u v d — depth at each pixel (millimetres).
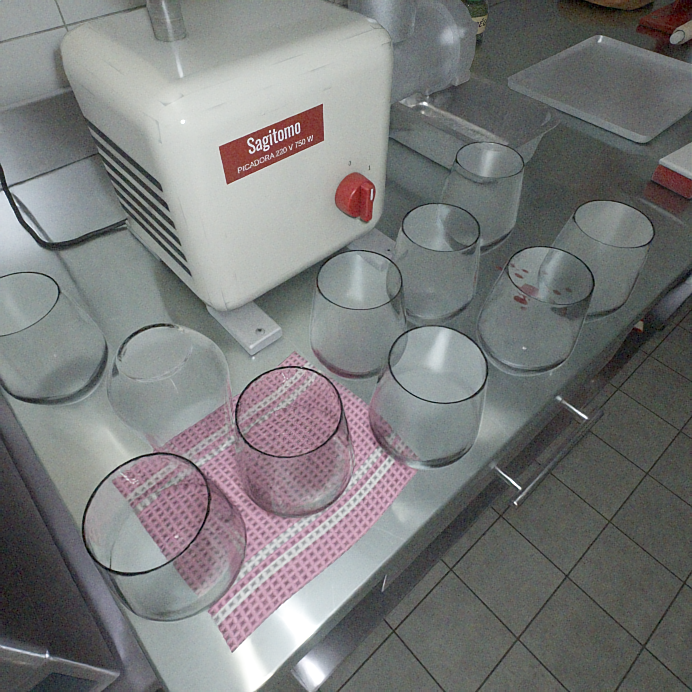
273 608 346
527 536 1260
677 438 1435
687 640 1118
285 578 358
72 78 407
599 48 951
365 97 429
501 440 430
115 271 561
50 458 418
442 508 394
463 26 541
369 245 569
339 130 432
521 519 1287
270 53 371
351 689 1059
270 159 399
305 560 365
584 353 490
